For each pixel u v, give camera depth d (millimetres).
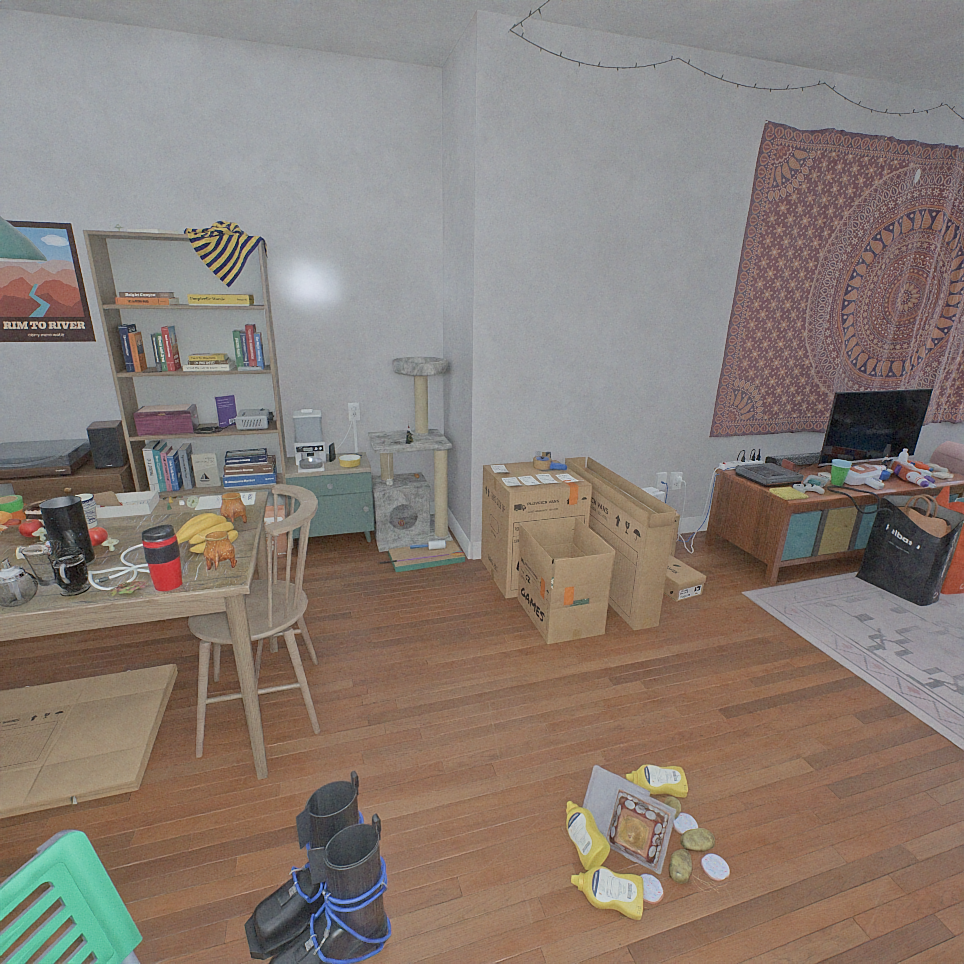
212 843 1602
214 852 1577
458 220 2984
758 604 2899
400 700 2178
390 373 3538
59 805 1702
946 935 1406
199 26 2627
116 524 1920
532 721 2086
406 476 3690
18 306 2853
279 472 3504
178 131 2812
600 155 2780
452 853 1590
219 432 3086
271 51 2817
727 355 3399
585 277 2968
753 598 2951
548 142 2686
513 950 1358
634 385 3279
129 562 1662
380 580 3068
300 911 1354
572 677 2330
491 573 3131
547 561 2442
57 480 2806
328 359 3397
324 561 3266
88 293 2925
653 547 2526
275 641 2430
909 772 1892
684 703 2194
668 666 2410
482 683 2283
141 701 2060
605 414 3285
